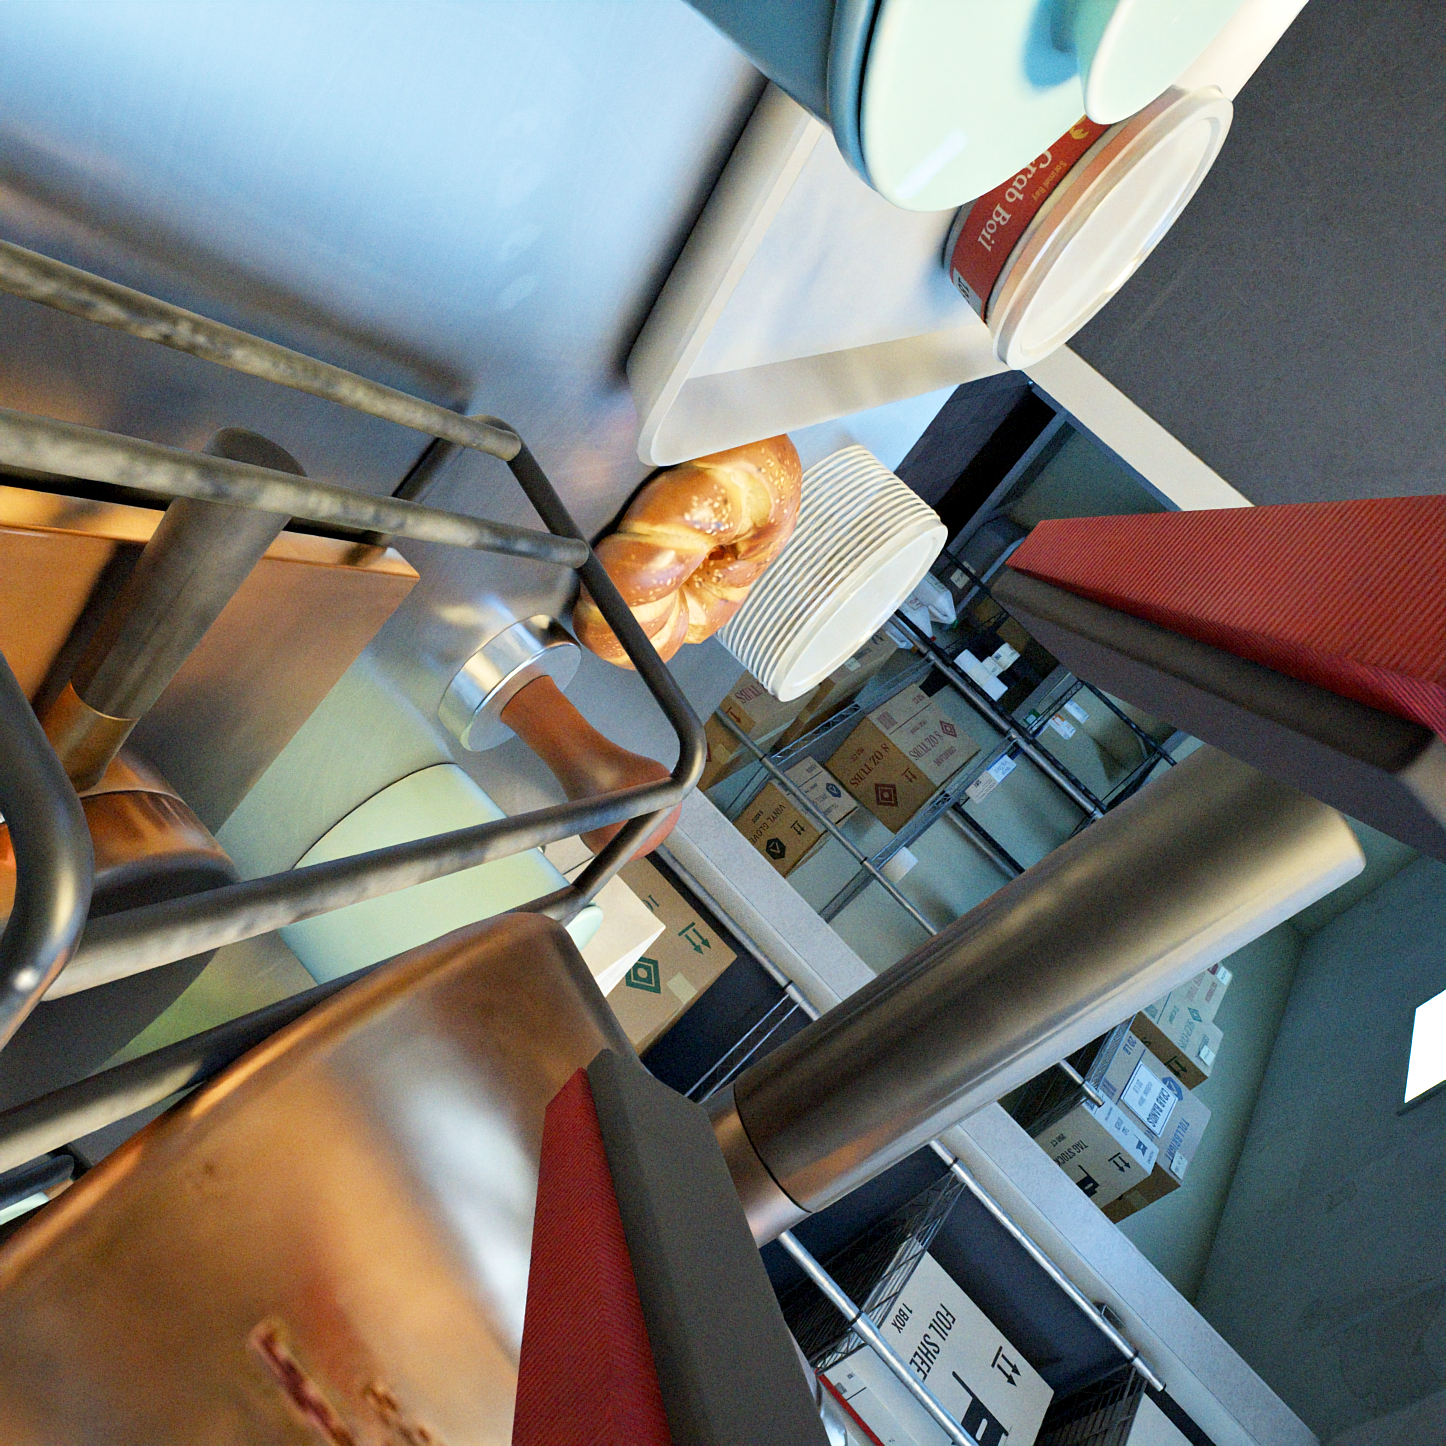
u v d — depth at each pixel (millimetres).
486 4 216
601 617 440
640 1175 61
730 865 2482
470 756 501
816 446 535
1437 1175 2984
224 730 298
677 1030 2651
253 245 217
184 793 306
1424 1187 2988
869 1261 2540
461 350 287
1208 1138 4017
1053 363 1813
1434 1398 2092
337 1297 165
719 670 706
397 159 228
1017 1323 2376
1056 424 4753
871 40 156
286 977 536
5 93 166
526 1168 188
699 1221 62
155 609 215
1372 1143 3381
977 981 196
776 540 472
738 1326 55
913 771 3977
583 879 296
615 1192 62
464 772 493
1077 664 69
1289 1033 4597
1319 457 1670
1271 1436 2188
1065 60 188
